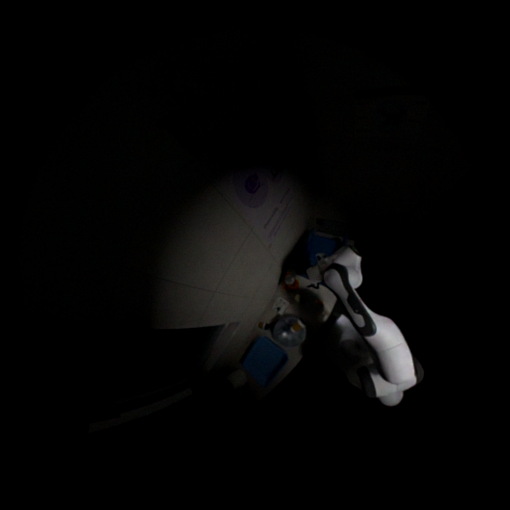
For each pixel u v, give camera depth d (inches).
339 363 18.22
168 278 8.12
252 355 27.96
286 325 27.31
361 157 12.51
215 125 4.61
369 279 38.24
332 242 29.28
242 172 9.42
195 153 5.24
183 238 8.15
